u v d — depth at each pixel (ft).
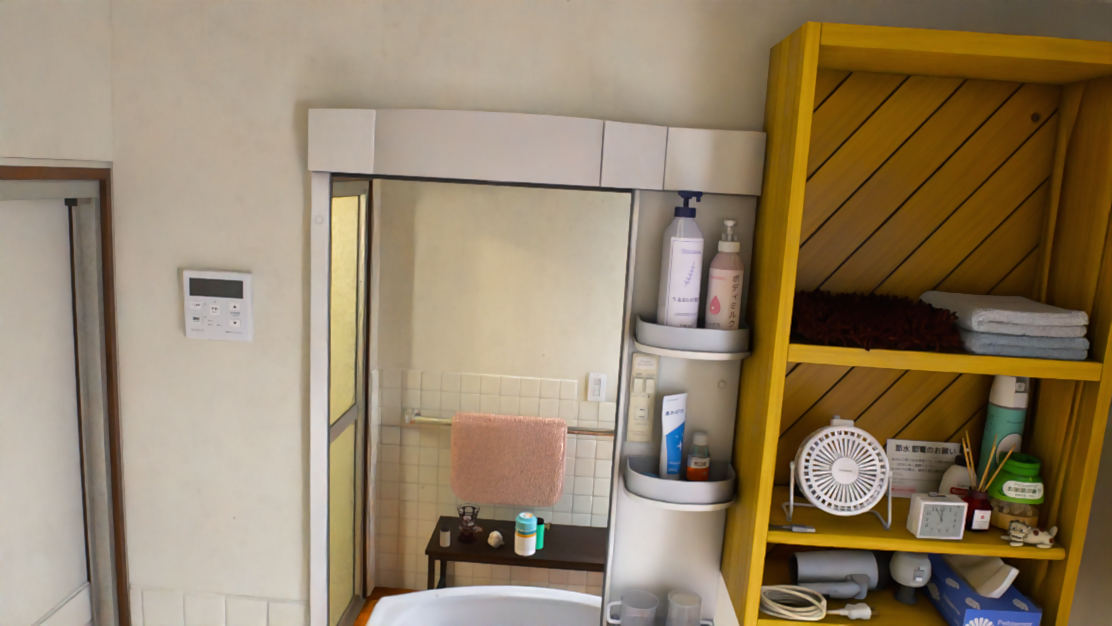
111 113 4.384
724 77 4.220
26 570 4.248
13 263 4.021
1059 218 4.087
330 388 4.519
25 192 3.802
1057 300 4.064
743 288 4.335
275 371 4.603
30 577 4.284
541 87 4.272
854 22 4.143
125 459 4.739
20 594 4.207
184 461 4.723
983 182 4.231
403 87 4.304
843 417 4.462
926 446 4.457
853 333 3.668
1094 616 4.139
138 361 4.632
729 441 4.481
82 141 4.143
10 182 3.694
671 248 4.056
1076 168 3.964
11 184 3.701
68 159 4.302
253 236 4.477
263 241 4.480
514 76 4.268
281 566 4.807
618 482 4.516
